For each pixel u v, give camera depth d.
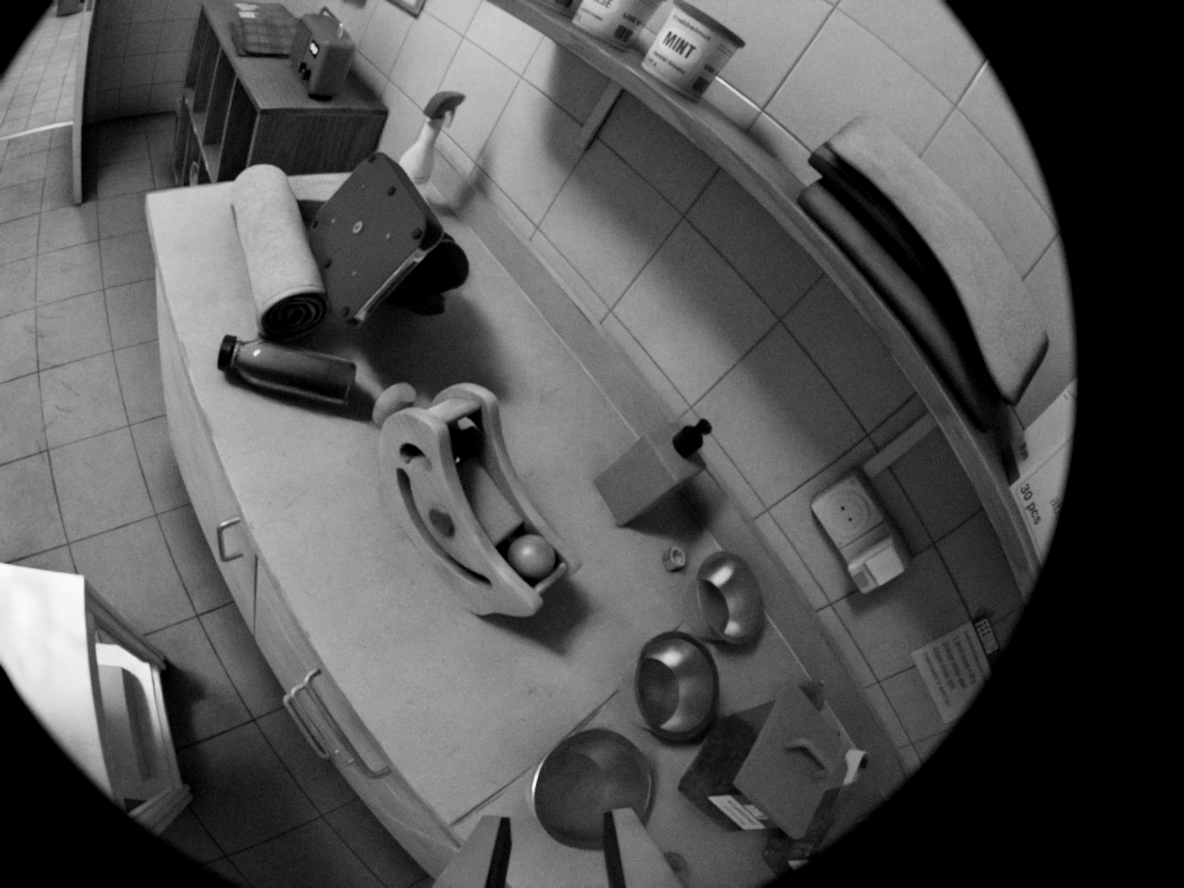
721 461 0.735
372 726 0.395
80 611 0.422
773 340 0.637
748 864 0.376
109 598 0.951
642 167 0.718
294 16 1.405
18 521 0.897
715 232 0.663
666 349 0.768
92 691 0.369
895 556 0.478
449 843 0.451
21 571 0.397
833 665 0.601
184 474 1.103
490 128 0.914
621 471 0.669
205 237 0.680
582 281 0.853
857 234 0.347
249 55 1.047
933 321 0.314
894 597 0.536
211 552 1.189
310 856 0.752
